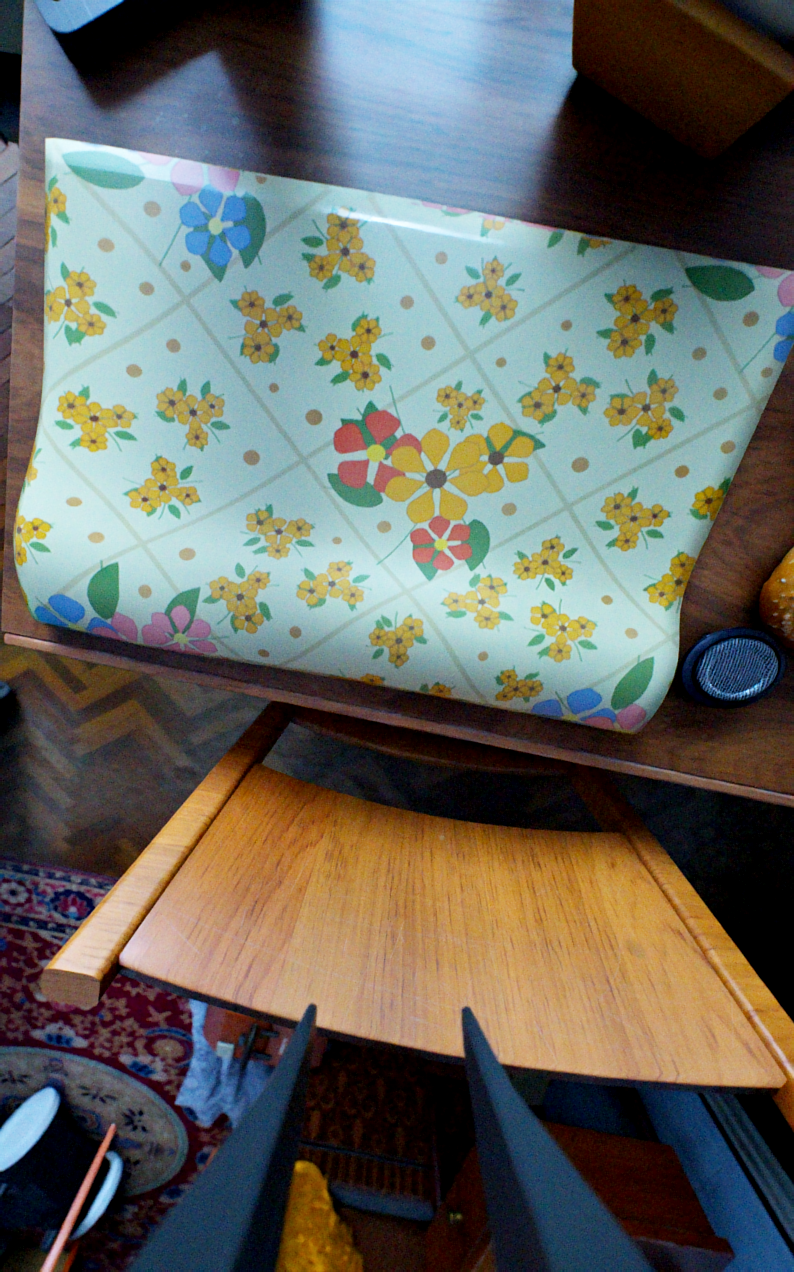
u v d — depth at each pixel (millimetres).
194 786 1094
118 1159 1483
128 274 165
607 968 196
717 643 183
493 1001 178
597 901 232
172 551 181
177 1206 62
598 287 160
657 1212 625
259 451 180
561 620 181
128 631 190
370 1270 792
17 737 1078
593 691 183
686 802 1044
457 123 152
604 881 245
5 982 1308
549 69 147
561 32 144
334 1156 926
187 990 158
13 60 634
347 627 180
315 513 186
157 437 179
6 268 803
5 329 831
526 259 159
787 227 155
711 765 215
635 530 183
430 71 148
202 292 166
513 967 193
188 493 184
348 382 172
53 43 151
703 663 185
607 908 228
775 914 957
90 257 165
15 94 644
